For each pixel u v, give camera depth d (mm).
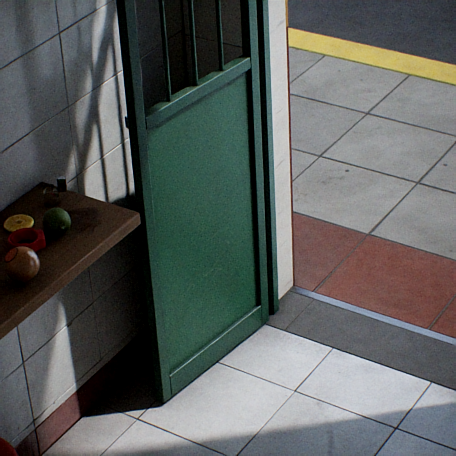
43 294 2862
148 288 3511
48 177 3282
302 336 3968
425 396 3704
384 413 3653
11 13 2993
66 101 3262
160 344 3614
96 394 3744
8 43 3013
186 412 3703
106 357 3739
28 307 2827
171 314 3630
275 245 3944
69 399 3631
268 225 3890
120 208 3127
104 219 3090
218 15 3358
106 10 3300
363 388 3749
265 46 3571
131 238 3686
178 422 3669
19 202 3176
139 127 3242
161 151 3361
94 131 3397
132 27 3100
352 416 3651
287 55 3755
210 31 3575
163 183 3411
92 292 3591
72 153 3341
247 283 3882
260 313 3971
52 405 3567
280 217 3990
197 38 3614
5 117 3076
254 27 3477
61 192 3204
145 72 3524
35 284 2882
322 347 3917
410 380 3766
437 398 3693
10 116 3090
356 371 3814
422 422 3612
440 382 3751
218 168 3579
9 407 3397
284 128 3858
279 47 3702
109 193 3532
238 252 3791
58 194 3143
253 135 3641
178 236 3537
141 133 3256
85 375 3669
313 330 3989
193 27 3292
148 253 3440
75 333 3570
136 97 3196
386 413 3653
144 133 3265
